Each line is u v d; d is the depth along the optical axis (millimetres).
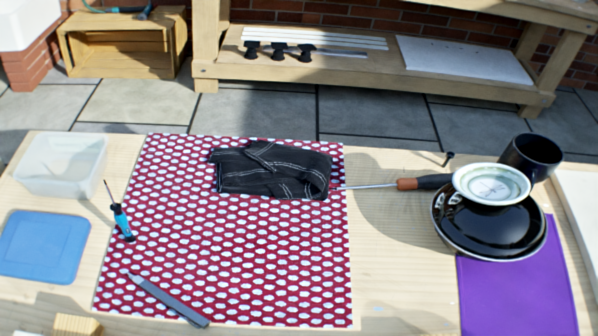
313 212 644
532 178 641
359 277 577
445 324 532
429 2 1495
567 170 744
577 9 1440
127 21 1784
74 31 1884
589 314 548
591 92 2357
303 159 691
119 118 1778
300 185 663
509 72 1909
